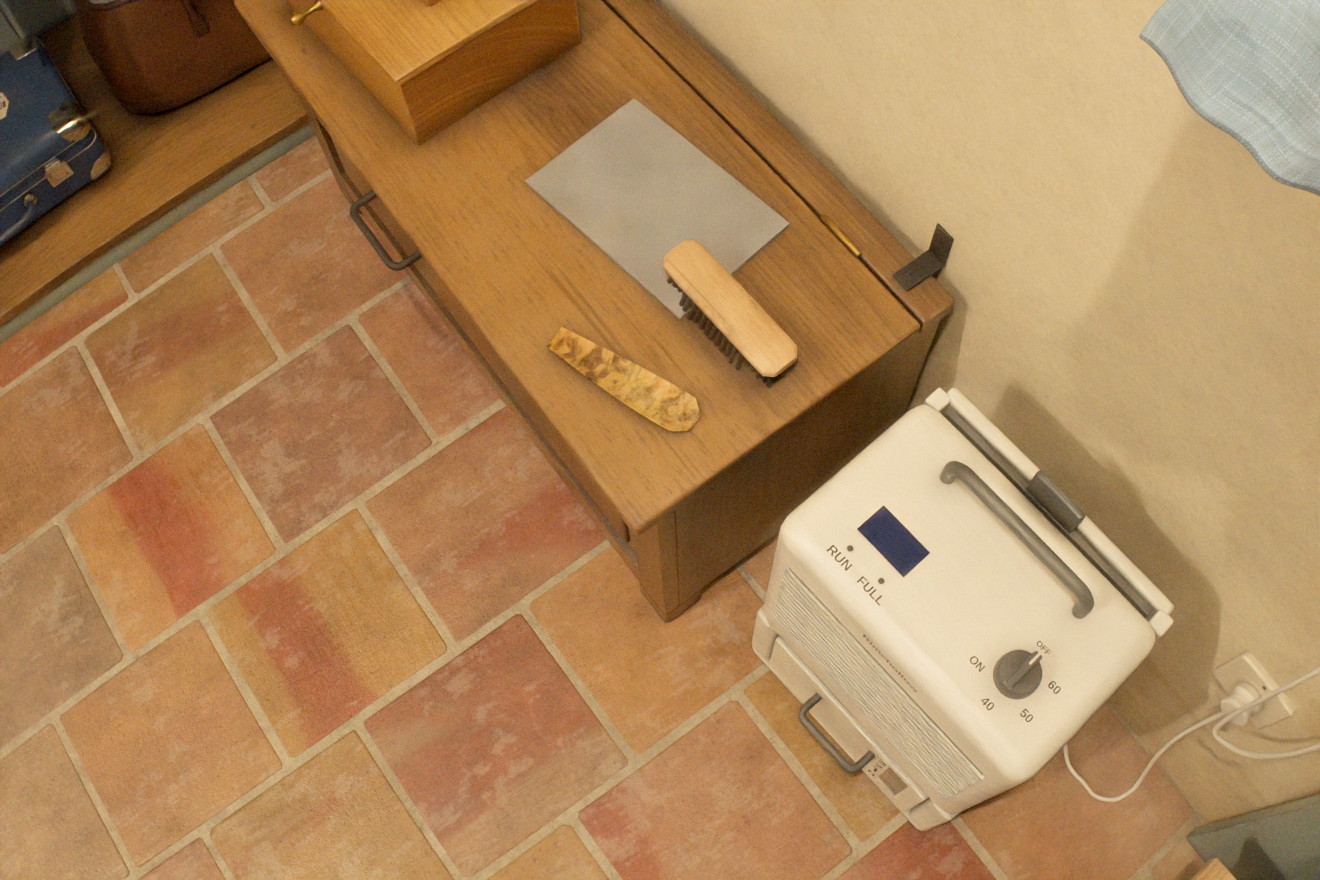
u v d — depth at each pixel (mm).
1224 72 415
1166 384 971
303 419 1624
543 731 1448
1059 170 930
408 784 1423
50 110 1618
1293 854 1136
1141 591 1015
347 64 1285
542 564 1535
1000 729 957
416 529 1557
